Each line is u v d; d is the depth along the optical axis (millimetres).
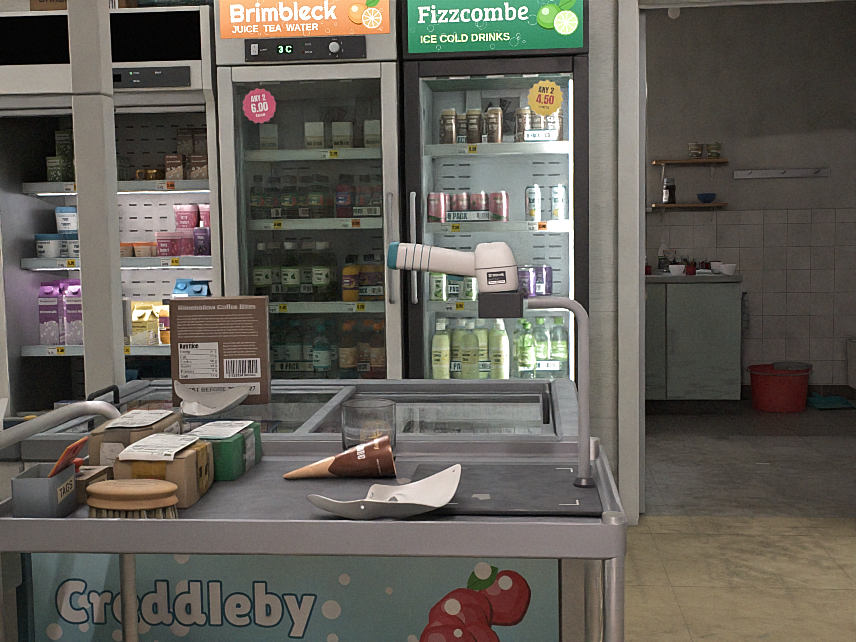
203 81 3556
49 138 4080
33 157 3948
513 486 1406
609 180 4136
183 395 2109
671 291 6494
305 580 1787
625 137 4102
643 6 4139
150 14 3552
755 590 3486
